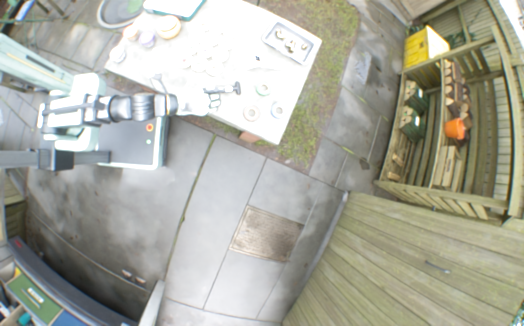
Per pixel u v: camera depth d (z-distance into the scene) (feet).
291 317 4.942
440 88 5.473
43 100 3.102
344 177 5.787
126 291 4.052
